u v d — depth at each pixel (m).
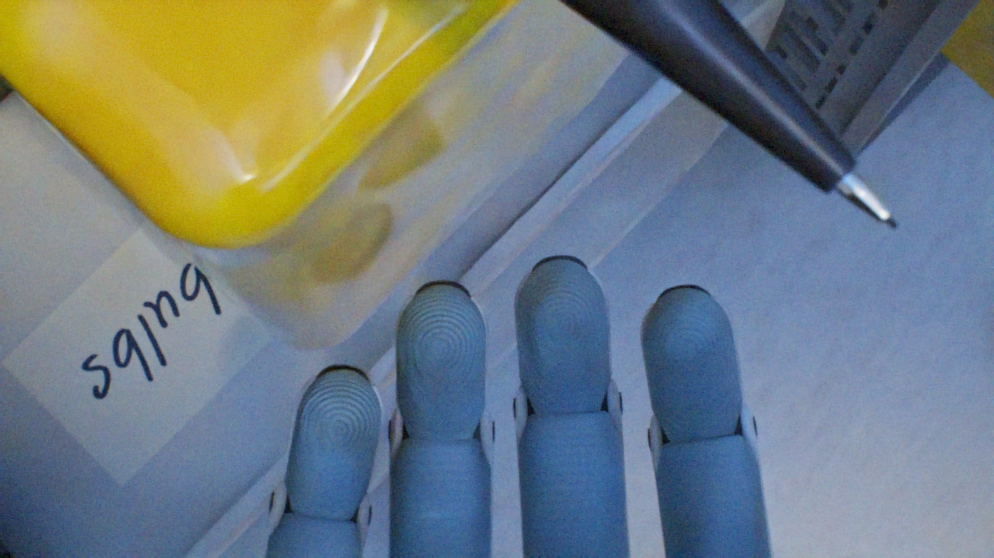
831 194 0.507
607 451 0.256
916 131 0.511
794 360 0.497
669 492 0.251
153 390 0.328
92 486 0.325
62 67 0.170
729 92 0.118
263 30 0.172
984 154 0.510
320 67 0.171
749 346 0.498
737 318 0.499
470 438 0.251
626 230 0.458
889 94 0.369
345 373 0.234
